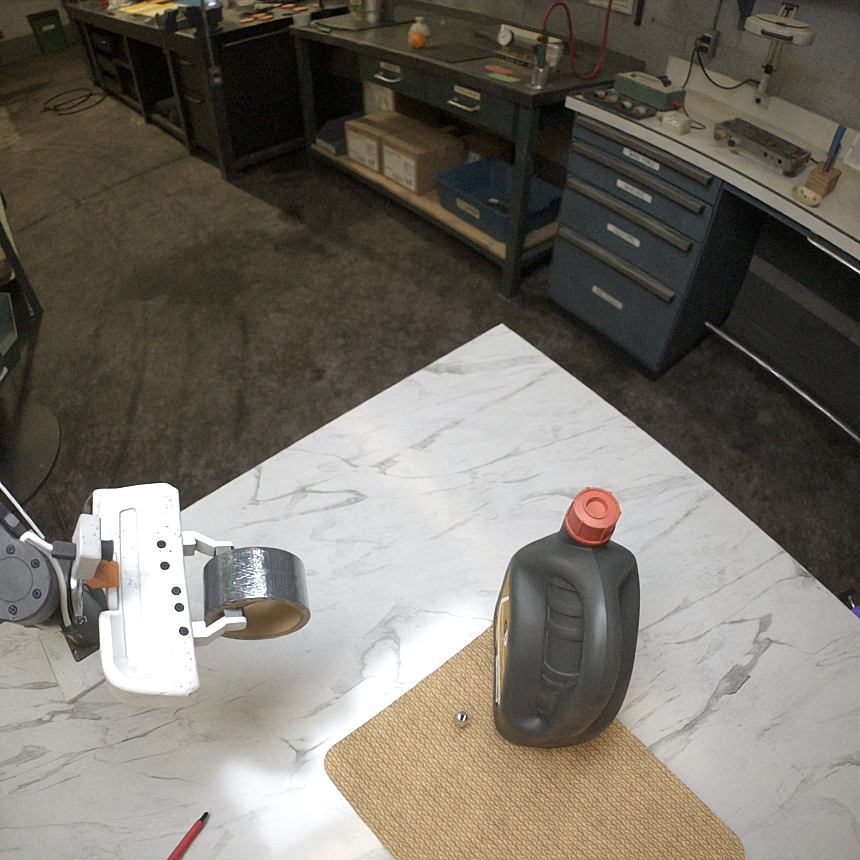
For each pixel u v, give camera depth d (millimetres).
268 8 2751
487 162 2509
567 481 843
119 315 2364
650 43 1816
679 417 1962
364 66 2220
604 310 2009
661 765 577
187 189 3098
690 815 534
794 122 1543
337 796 574
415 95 2091
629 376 2089
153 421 1973
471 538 787
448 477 851
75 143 3846
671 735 603
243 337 2241
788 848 502
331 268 2522
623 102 1519
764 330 2128
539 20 2136
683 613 704
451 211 2430
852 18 1272
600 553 503
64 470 1836
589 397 948
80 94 4833
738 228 1670
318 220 2792
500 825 546
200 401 2030
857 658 636
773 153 1276
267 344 2212
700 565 748
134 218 2918
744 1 1417
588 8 1920
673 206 1543
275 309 2347
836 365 1900
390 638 698
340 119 2919
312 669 672
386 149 2536
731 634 680
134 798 556
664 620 700
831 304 1802
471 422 916
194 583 743
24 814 531
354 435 902
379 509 818
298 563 506
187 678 396
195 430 1945
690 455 1855
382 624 710
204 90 2787
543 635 521
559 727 497
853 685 613
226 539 787
